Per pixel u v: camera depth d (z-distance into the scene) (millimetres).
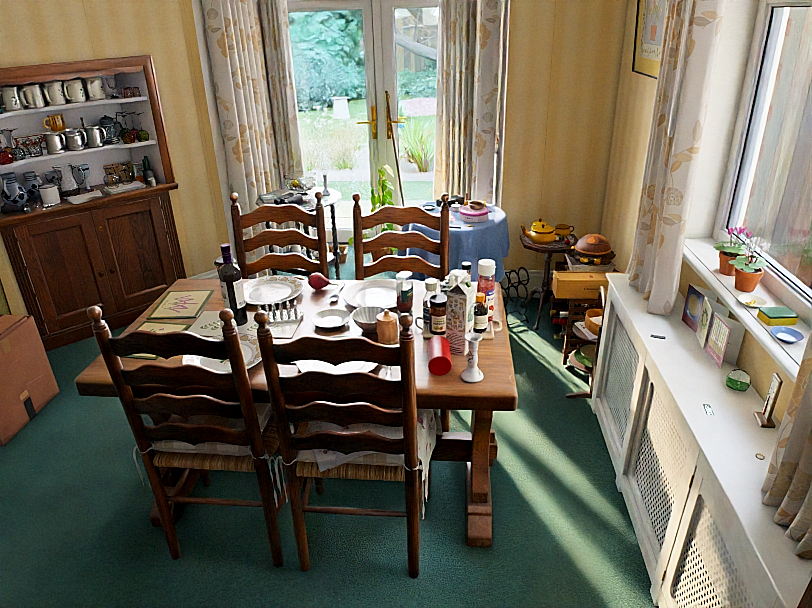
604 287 2910
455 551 2062
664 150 2054
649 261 2252
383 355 1534
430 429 2082
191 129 3565
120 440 2660
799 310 1712
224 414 1715
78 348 3437
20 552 2082
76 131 3241
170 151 3527
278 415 1683
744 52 2021
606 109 3328
